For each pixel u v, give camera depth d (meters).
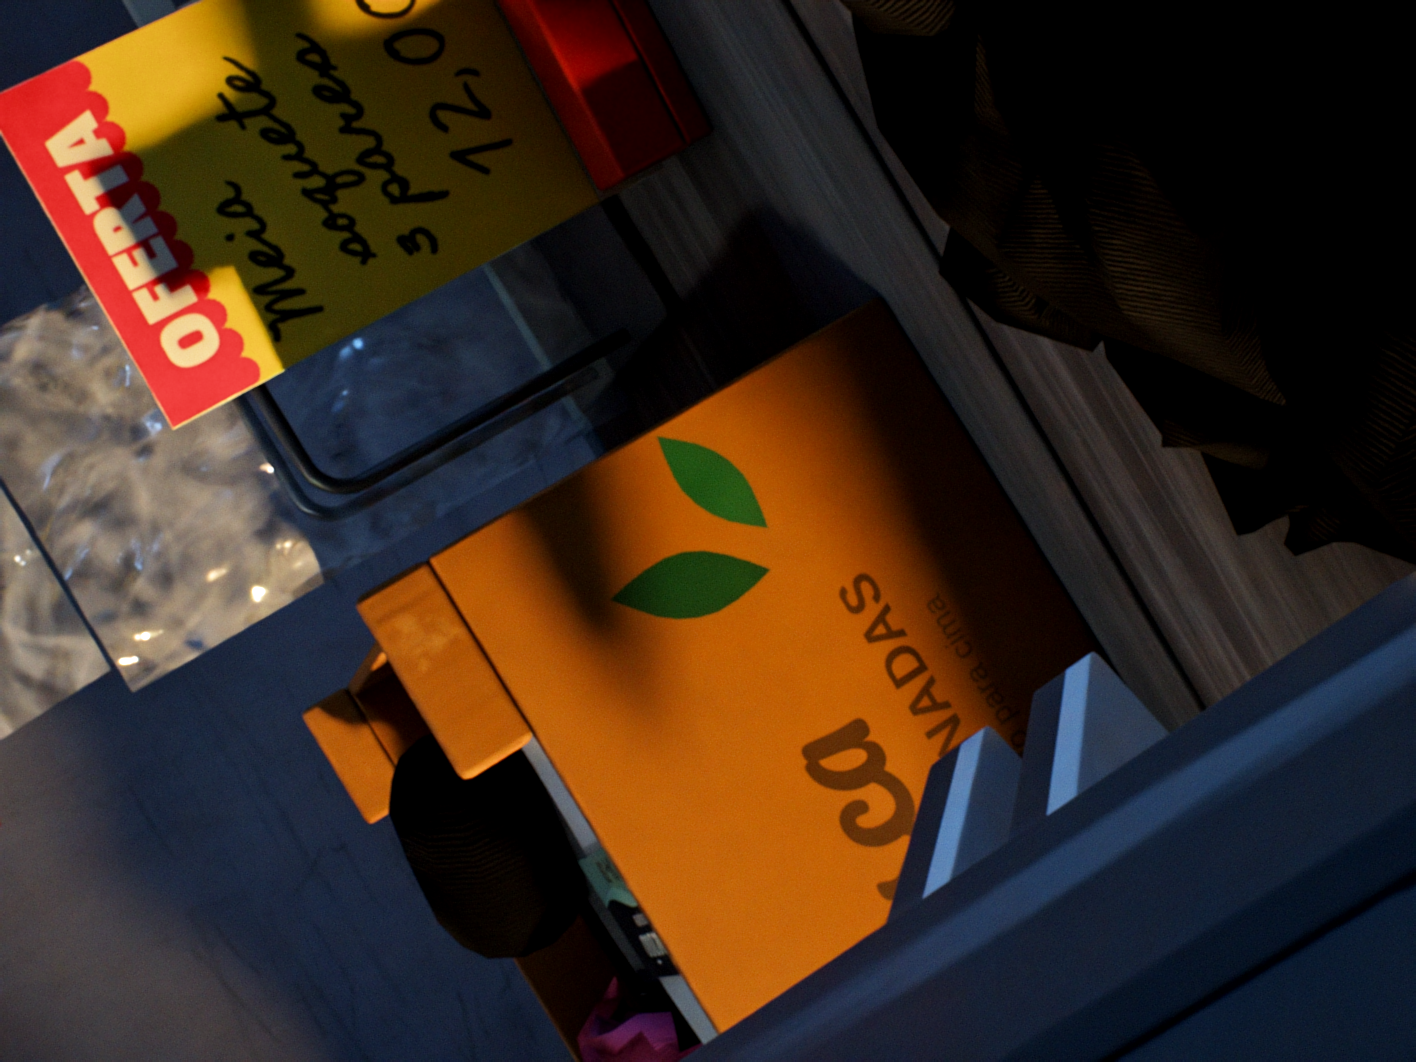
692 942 0.493
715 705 0.506
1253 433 0.370
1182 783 0.112
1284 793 0.103
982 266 0.426
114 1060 1.686
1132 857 0.110
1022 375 0.497
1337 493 0.363
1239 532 0.422
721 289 0.638
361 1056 1.741
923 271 0.512
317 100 0.563
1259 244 0.293
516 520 0.502
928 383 0.538
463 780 0.683
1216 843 0.105
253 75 0.557
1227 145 0.326
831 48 0.493
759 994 0.495
